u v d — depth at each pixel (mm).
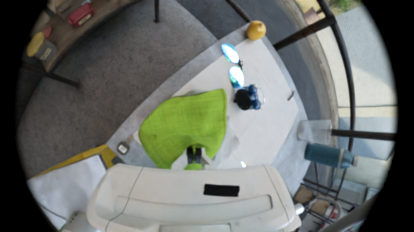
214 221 61
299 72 1470
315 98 1772
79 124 505
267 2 1304
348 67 247
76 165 149
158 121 178
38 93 317
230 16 964
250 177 98
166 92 220
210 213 67
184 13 782
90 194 155
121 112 633
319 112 1889
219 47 265
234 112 277
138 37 658
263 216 60
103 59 568
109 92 599
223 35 920
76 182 143
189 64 237
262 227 52
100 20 322
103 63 571
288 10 1653
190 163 144
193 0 813
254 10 1128
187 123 198
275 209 63
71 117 476
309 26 290
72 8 199
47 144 358
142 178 87
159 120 179
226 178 98
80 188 145
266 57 332
